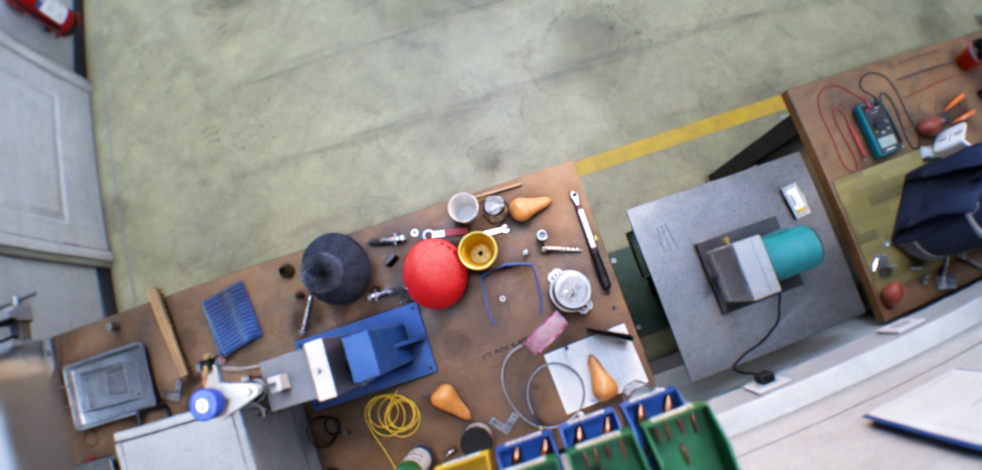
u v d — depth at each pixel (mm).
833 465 737
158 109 2467
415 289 1273
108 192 2395
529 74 2450
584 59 2458
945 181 1213
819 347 1431
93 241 2248
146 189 2392
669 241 1340
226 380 1347
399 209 2345
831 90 1460
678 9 2497
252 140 2422
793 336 1289
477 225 1410
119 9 2588
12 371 202
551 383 1331
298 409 1281
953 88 1456
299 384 1020
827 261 1321
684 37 2469
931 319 1075
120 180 2404
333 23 2524
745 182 1364
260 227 2344
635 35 2476
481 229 1407
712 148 2365
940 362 941
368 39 2503
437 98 2438
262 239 2334
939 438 634
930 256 1273
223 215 2359
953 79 1461
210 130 2438
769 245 1161
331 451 1310
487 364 1343
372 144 2404
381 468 1300
